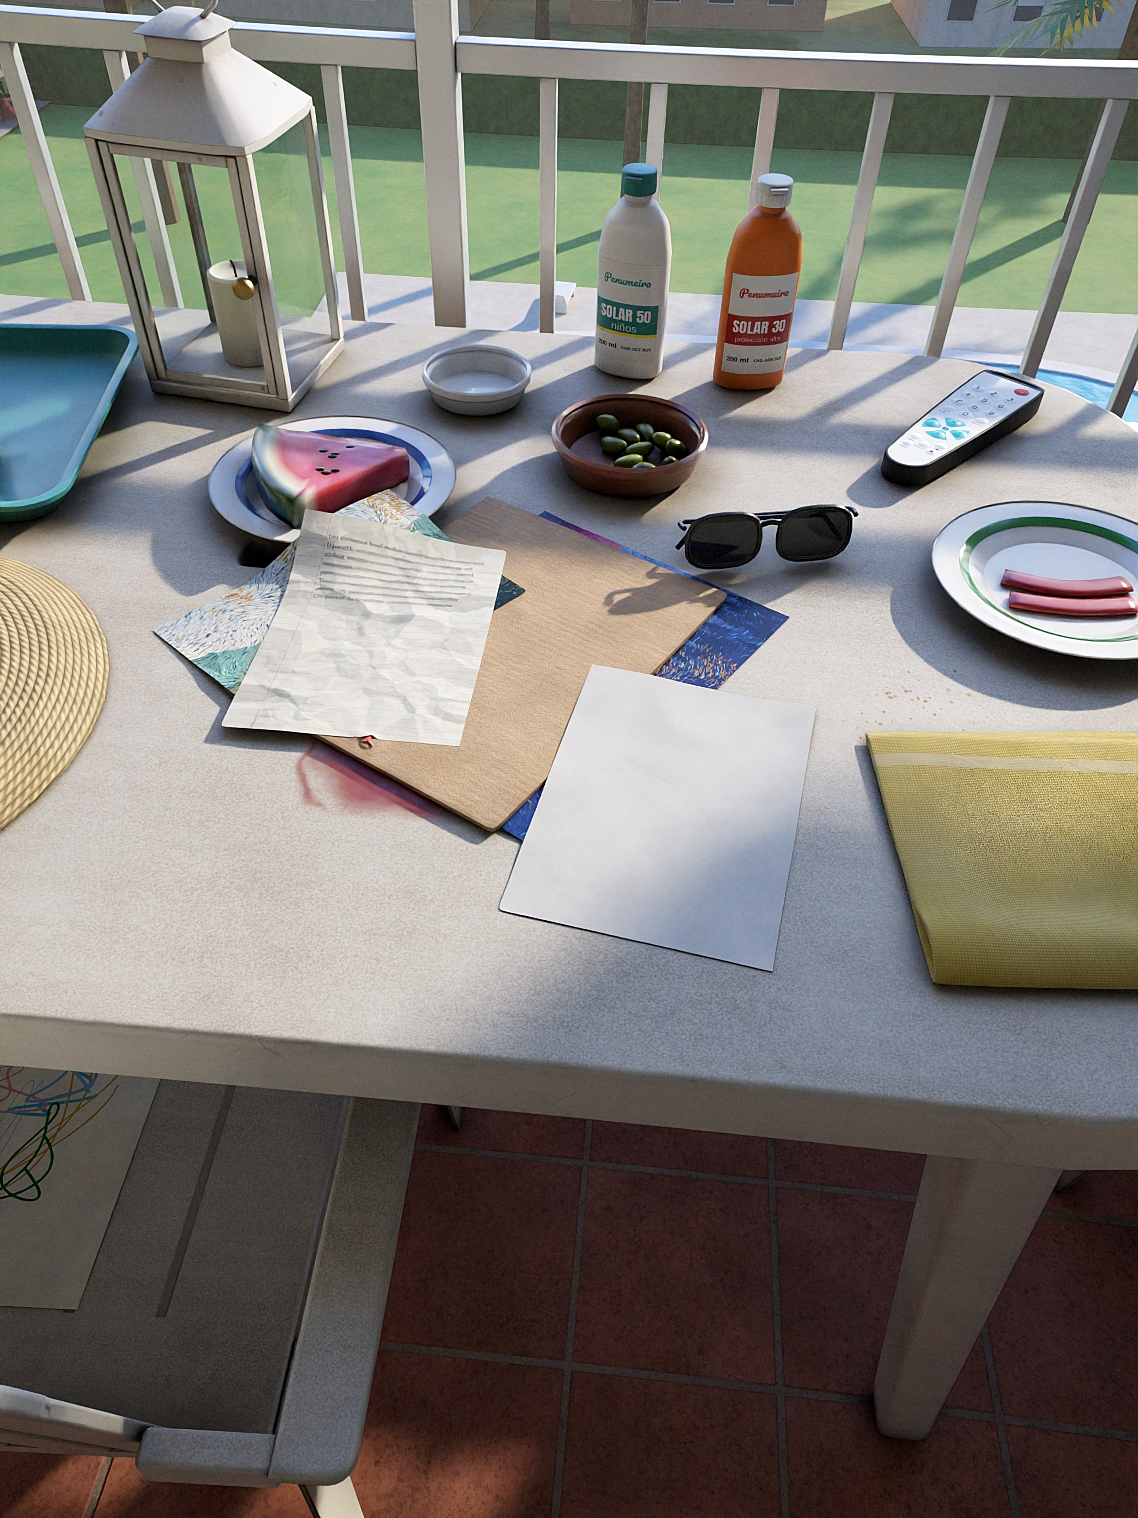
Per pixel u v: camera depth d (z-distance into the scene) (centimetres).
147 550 83.7
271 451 86.4
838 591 81.9
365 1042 54.9
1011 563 83.6
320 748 69.4
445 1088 56.3
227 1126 84.9
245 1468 51.5
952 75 106.1
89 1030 55.6
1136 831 65.1
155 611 78.6
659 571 82.6
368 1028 55.5
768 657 76.4
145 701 72.1
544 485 91.3
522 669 74.4
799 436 97.7
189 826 64.7
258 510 85.6
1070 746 69.8
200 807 65.7
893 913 61.2
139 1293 76.5
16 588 77.2
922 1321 92.0
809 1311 117.8
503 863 63.1
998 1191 77.2
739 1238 122.9
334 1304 56.0
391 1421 110.1
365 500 84.3
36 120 117.8
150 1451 51.9
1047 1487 107.7
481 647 75.9
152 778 67.3
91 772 67.5
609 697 72.6
